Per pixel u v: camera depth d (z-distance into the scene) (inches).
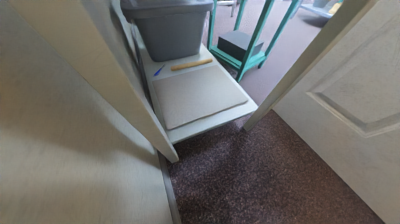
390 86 14.34
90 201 4.96
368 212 19.95
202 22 26.85
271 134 28.36
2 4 3.95
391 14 12.65
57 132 4.57
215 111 21.61
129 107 6.88
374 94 15.72
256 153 25.56
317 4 71.32
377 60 14.59
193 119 20.44
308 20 80.31
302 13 89.77
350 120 19.04
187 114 21.01
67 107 5.43
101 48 4.10
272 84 39.14
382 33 13.77
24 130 3.53
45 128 4.17
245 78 40.48
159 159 20.56
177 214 19.01
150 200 11.15
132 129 12.91
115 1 31.11
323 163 24.72
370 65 15.22
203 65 31.01
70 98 5.79
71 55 3.90
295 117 27.13
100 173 6.10
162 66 30.16
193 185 21.69
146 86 36.14
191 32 27.61
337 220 19.26
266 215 19.47
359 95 17.02
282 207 20.16
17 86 3.71
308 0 118.96
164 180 18.79
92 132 6.56
